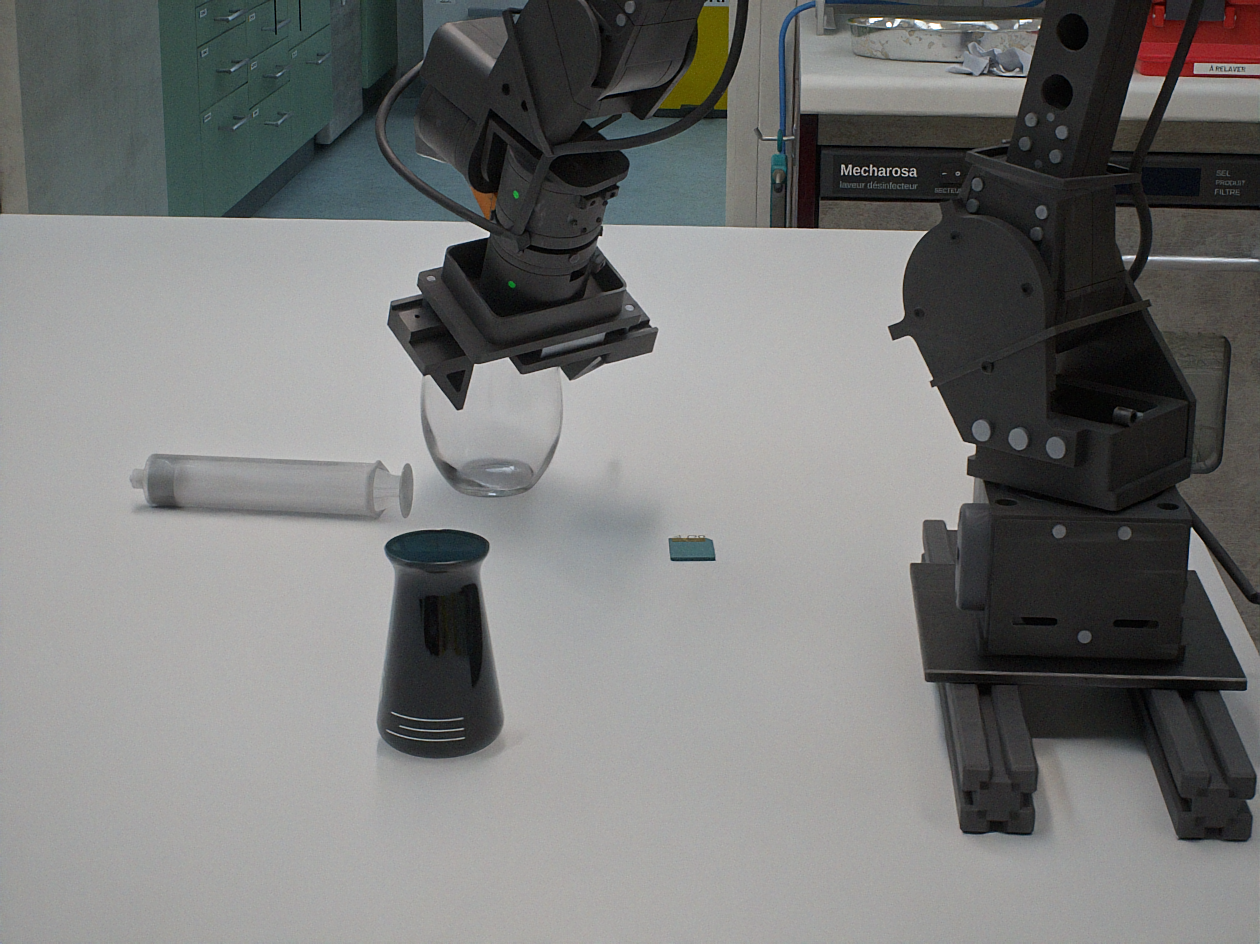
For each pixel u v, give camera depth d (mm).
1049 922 889
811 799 989
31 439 1471
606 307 1290
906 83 2475
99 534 1302
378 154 7117
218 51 5555
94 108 3768
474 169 1250
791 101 3093
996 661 1039
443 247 2007
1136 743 1045
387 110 1278
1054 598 1032
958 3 3053
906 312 1062
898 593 1223
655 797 990
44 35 3432
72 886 910
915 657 1140
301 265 1939
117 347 1685
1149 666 1034
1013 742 971
